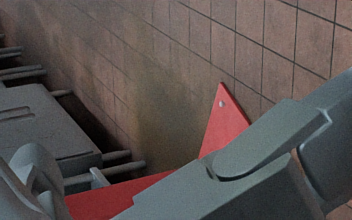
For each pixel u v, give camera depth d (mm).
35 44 4408
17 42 4871
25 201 176
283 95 1958
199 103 2453
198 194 158
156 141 2888
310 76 1824
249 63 2090
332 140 163
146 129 2963
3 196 161
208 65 2333
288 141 159
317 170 163
